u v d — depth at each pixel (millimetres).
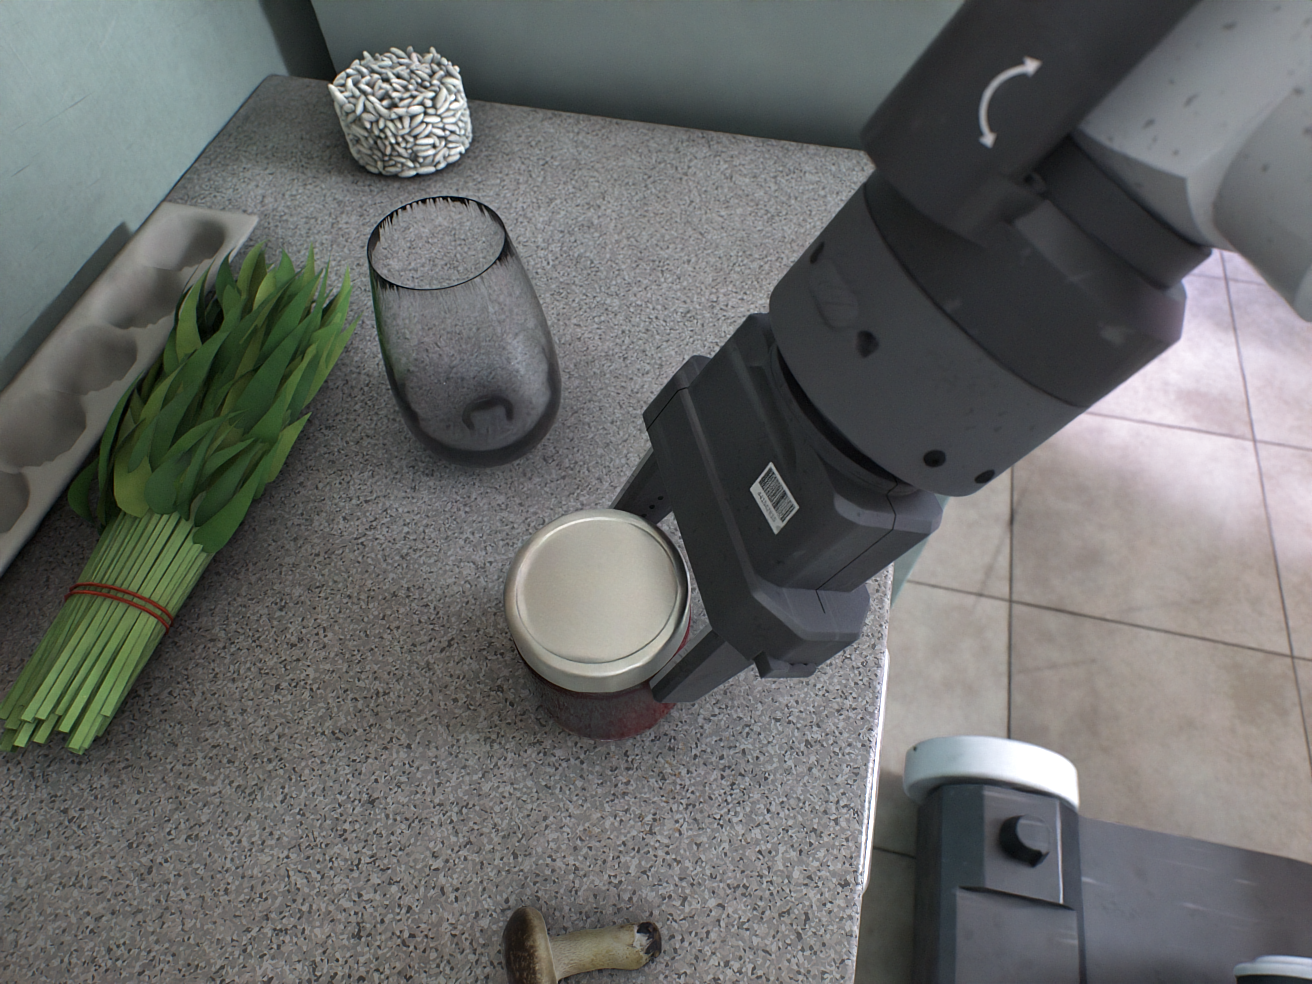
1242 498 1376
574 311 517
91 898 343
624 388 484
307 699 387
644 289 526
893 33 549
